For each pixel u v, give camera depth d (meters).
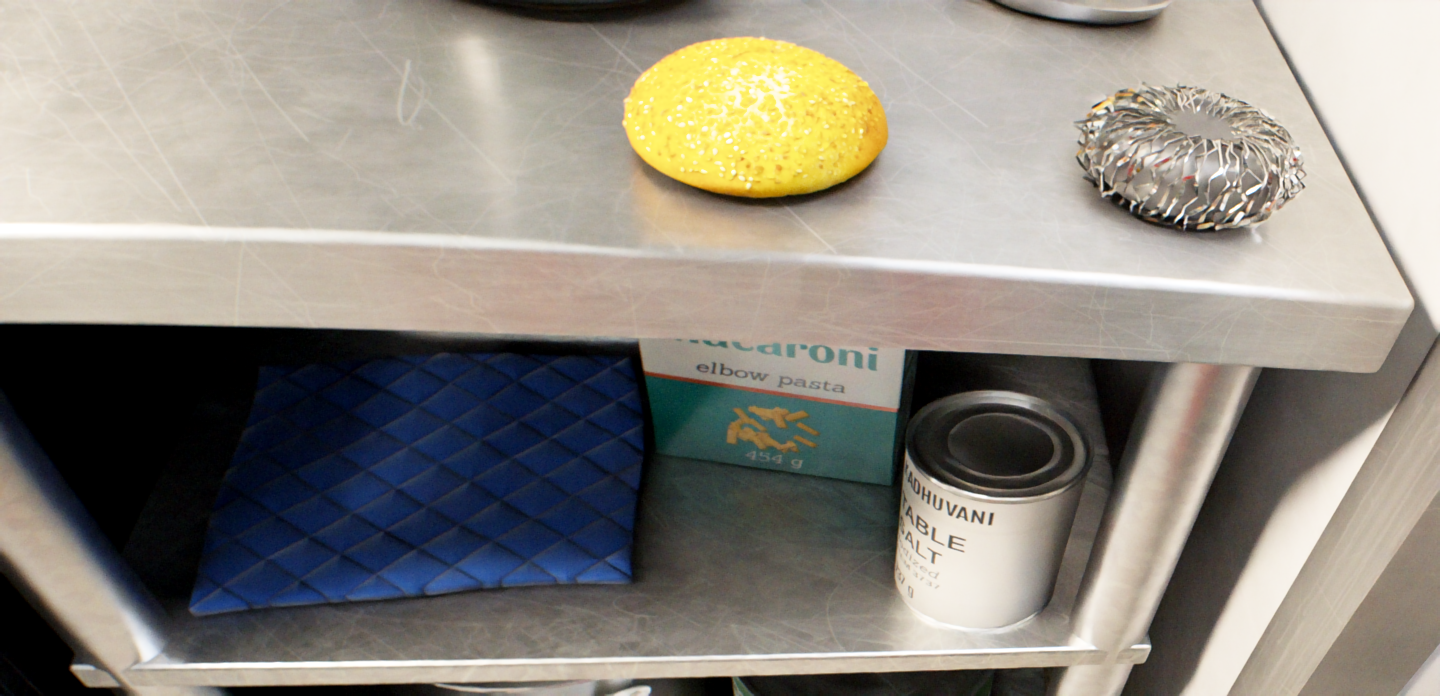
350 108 0.314
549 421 0.608
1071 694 0.656
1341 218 0.417
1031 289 0.349
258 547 0.502
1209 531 0.670
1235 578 0.627
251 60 0.318
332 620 0.498
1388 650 0.521
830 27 0.420
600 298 0.315
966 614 0.583
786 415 0.598
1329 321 0.389
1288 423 0.558
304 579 0.499
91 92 0.289
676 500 0.602
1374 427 0.471
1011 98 0.416
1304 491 0.539
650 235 0.310
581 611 0.541
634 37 0.381
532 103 0.339
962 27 0.447
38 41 0.298
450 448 0.577
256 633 0.482
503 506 0.563
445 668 0.503
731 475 0.624
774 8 0.420
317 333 0.609
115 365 0.540
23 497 0.366
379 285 0.293
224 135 0.291
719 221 0.322
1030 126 0.405
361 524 0.530
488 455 0.581
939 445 0.524
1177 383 0.456
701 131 0.311
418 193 0.296
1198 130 0.374
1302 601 0.535
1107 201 0.383
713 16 0.404
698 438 0.610
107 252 0.261
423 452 0.571
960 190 0.365
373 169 0.298
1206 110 0.383
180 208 0.268
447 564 0.527
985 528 0.525
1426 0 0.431
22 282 0.260
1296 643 0.542
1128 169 0.365
